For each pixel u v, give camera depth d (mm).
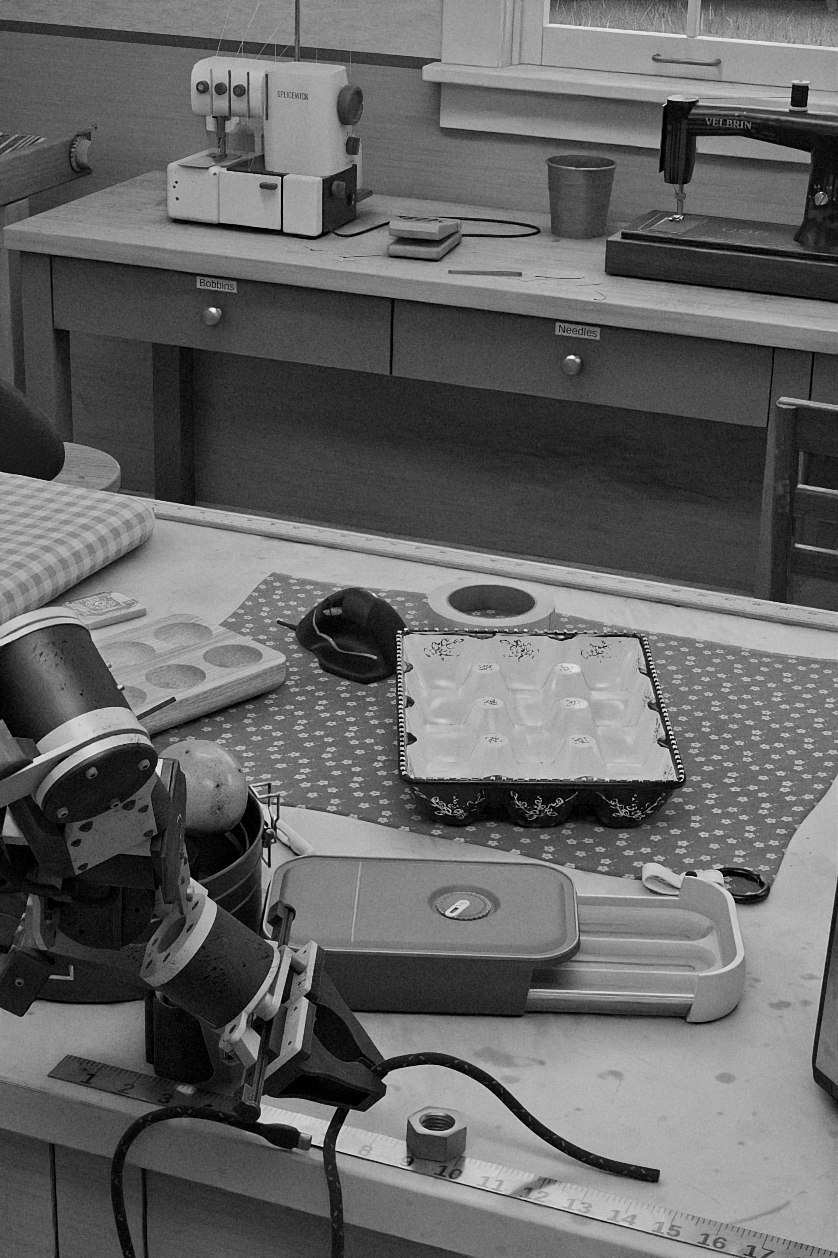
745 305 3654
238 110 3988
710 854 1664
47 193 4622
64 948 1264
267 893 1516
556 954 1443
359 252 3912
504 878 1526
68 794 1032
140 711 1788
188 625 1953
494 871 1535
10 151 4387
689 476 4324
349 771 1772
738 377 3635
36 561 2037
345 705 1883
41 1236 1444
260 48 4343
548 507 4454
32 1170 1427
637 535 4405
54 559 2053
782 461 3099
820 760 1812
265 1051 1245
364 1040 1313
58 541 2080
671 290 3730
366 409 4526
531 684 1901
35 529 2106
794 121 3686
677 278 3763
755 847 1675
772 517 3155
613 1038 1438
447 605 2024
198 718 1853
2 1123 1393
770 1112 1369
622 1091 1385
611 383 3718
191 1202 1387
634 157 4149
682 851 1667
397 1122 1350
